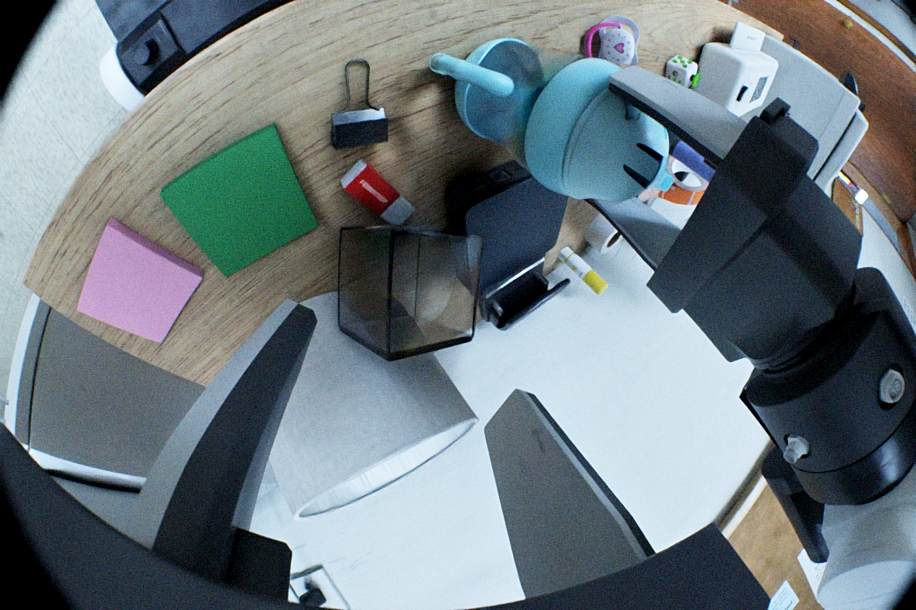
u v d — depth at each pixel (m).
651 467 0.351
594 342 0.456
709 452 0.343
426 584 0.296
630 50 0.177
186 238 0.122
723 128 0.074
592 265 0.527
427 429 0.190
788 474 0.080
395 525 0.344
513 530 0.061
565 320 0.480
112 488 0.106
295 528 0.336
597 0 0.153
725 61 0.234
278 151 0.126
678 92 0.085
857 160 0.742
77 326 0.122
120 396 0.160
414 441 0.179
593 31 0.171
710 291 0.105
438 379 0.242
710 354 0.419
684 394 0.396
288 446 0.166
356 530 0.340
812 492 0.056
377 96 0.145
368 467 0.158
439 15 0.122
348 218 0.199
